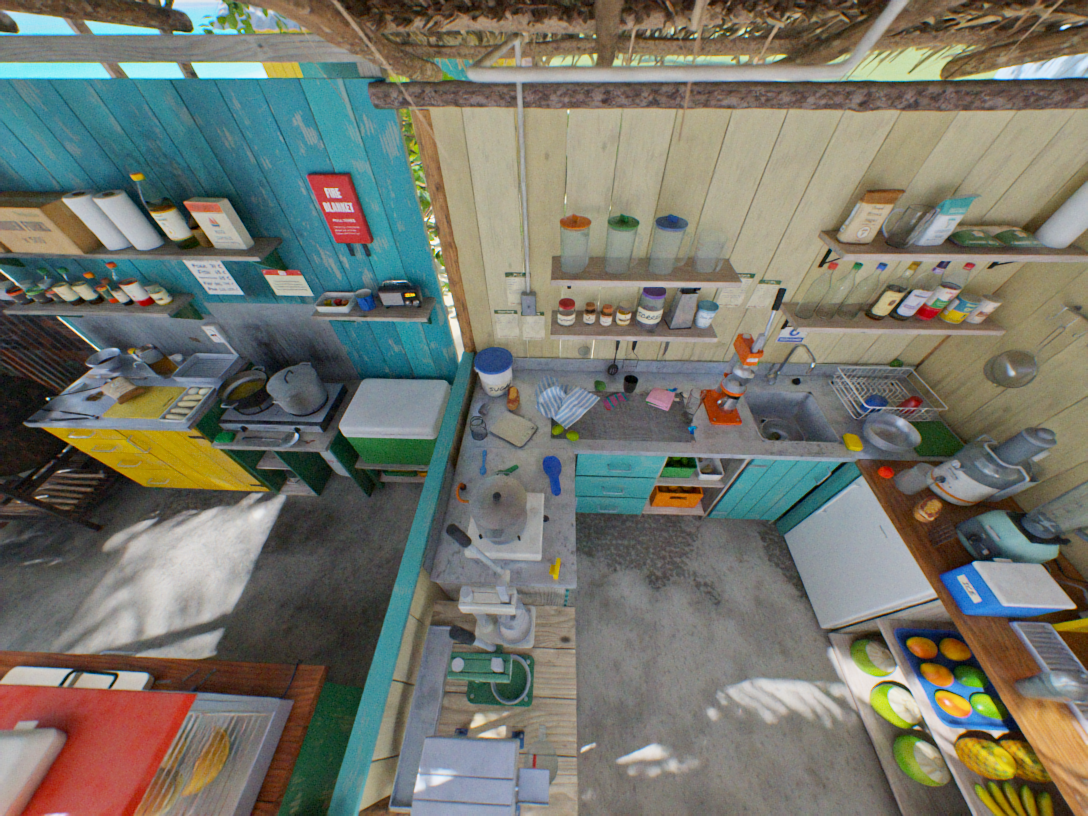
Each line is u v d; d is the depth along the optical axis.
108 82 1.357
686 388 2.150
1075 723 1.156
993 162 1.383
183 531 2.526
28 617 2.183
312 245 1.800
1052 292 1.570
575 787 1.167
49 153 1.544
